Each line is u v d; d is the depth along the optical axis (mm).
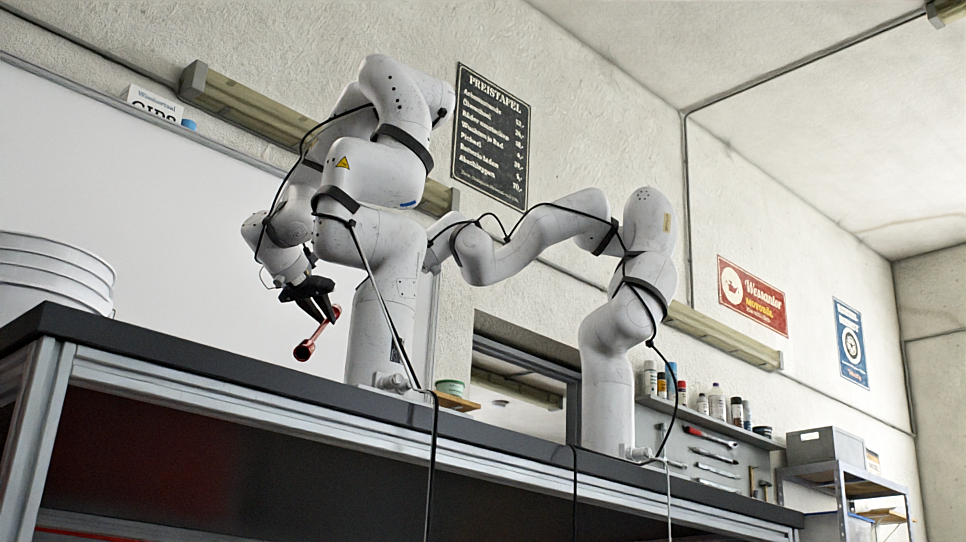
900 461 7034
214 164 2610
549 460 1468
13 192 2216
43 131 2304
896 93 5742
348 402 1239
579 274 4836
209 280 2506
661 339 5210
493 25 4852
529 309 4487
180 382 1101
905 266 7804
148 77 3351
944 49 5346
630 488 1598
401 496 1766
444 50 4534
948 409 7209
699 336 5434
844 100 5828
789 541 1890
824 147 6323
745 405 5496
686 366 5316
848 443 5703
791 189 6856
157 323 2375
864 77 5608
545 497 1721
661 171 5665
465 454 1377
